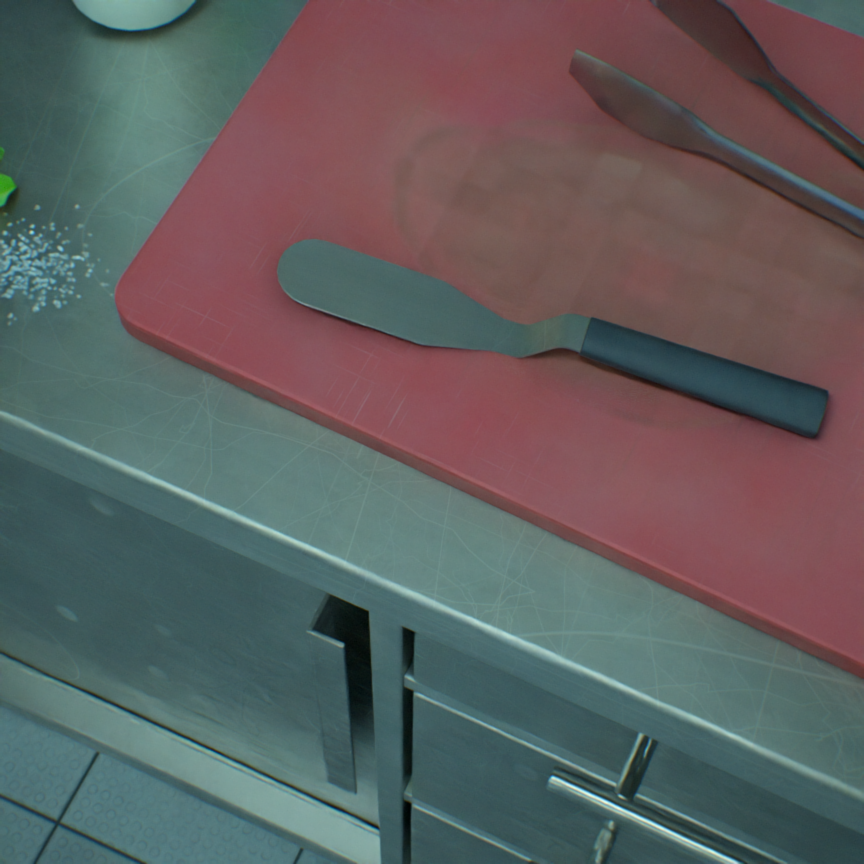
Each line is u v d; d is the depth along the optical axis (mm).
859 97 823
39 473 1013
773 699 714
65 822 1593
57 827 1591
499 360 762
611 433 748
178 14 850
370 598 752
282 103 819
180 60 847
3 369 774
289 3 862
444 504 749
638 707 720
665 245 788
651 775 890
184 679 1267
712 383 739
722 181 803
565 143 811
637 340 742
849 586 720
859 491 738
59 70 843
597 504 734
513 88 824
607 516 731
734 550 726
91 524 1052
